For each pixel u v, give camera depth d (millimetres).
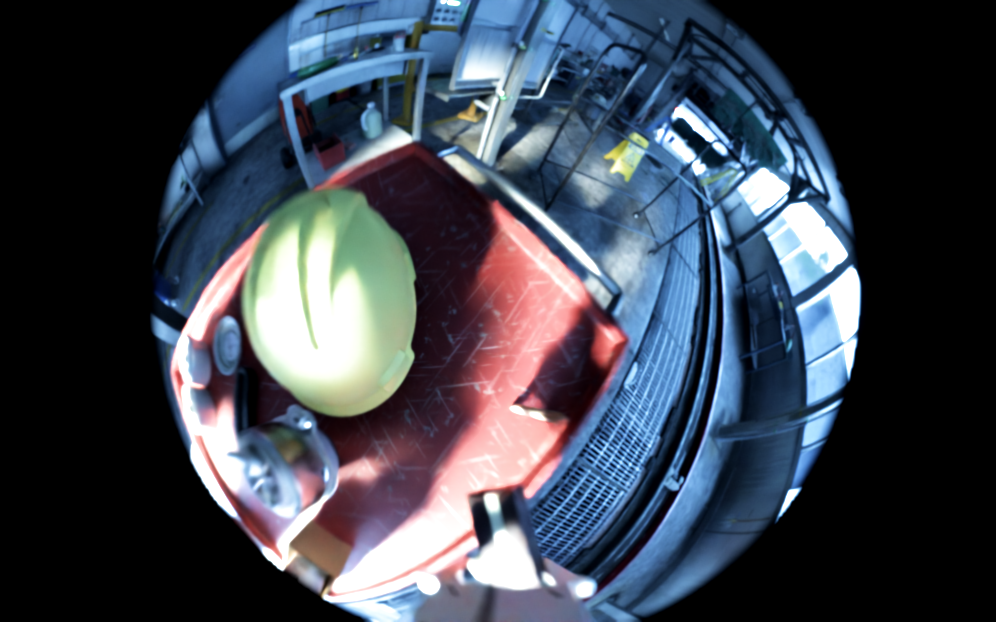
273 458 69
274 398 163
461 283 321
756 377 1670
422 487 193
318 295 113
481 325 305
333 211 133
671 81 5356
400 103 1743
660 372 1328
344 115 1453
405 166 383
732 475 940
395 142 1014
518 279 352
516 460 242
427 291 301
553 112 2466
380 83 1755
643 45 3660
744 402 1617
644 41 3138
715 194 5215
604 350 349
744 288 3019
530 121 2073
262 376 165
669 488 892
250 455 50
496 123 1189
